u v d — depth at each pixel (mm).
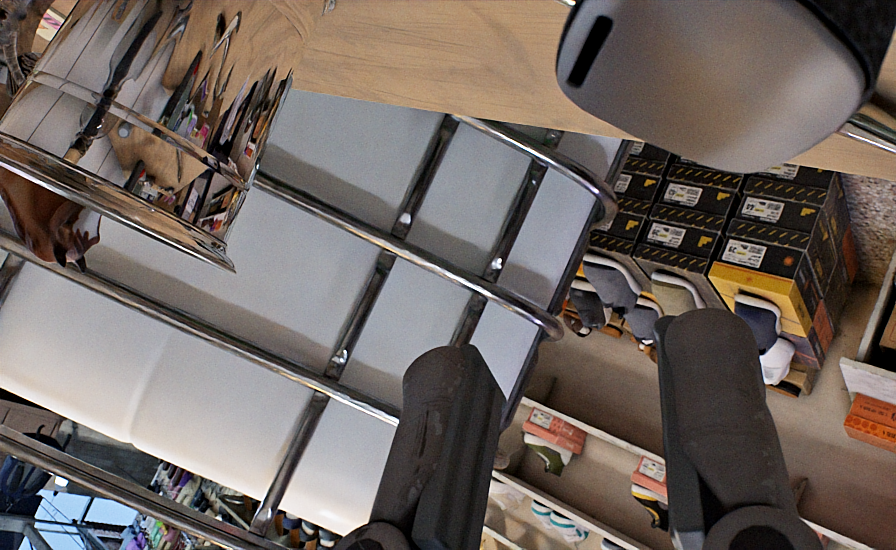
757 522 79
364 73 364
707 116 69
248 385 966
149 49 242
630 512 2548
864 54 54
